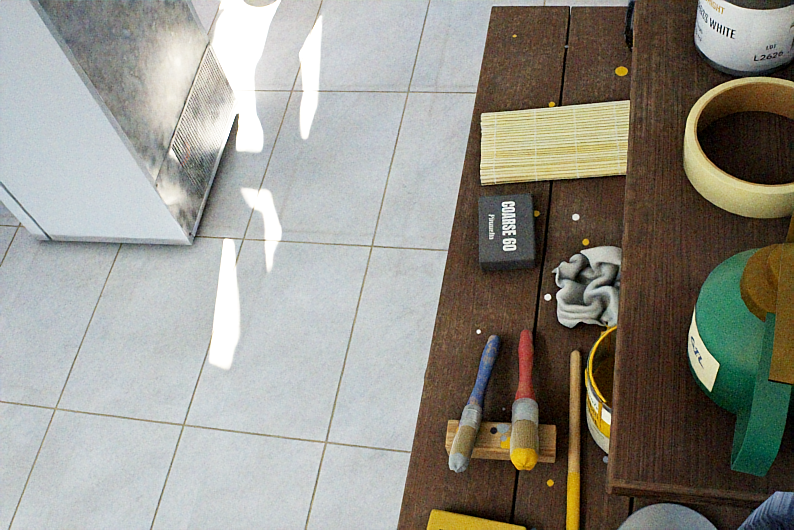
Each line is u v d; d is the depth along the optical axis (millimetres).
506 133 1133
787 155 516
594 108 1130
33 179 2027
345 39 2503
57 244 2281
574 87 1170
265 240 2164
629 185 526
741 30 521
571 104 1154
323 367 1941
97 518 1841
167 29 2009
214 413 1927
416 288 2008
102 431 1953
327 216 2167
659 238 502
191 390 1969
